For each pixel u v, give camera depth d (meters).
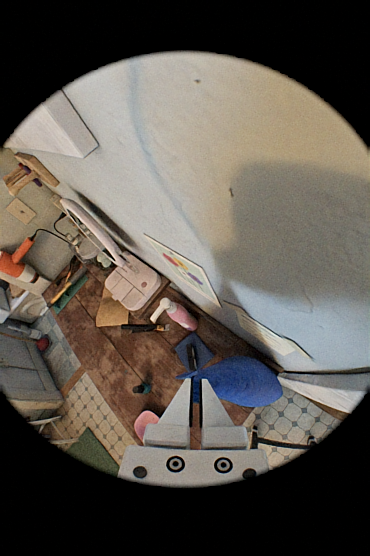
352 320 0.093
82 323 0.800
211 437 0.089
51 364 1.747
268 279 0.125
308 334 0.156
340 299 0.087
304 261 0.085
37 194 0.779
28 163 0.370
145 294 0.497
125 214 0.243
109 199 0.234
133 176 0.132
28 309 1.974
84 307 0.839
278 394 0.439
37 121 0.113
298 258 0.086
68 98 0.094
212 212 0.104
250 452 0.075
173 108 0.062
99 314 0.777
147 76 0.056
